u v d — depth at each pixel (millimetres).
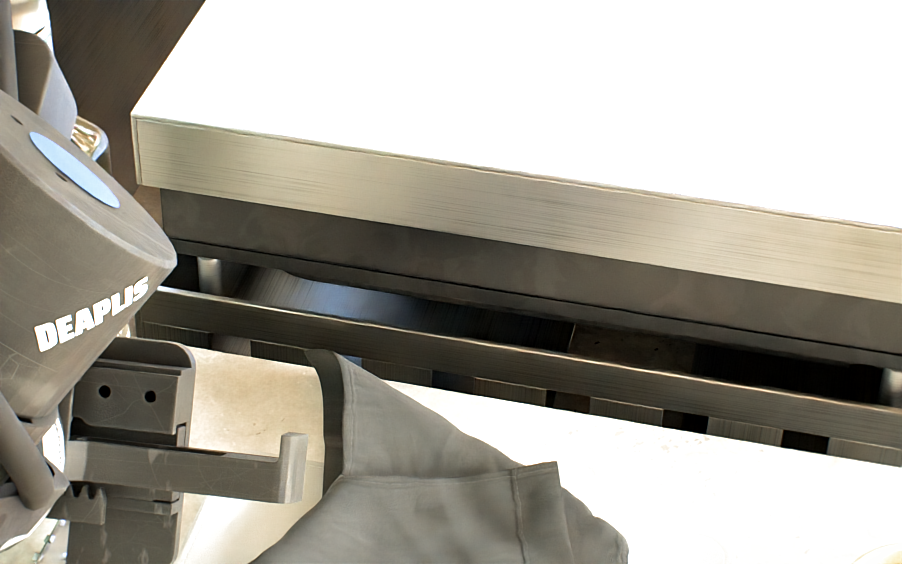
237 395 975
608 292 977
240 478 461
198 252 1025
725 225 921
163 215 1015
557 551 875
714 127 967
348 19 1047
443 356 1009
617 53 1024
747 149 951
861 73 1013
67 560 487
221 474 462
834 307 949
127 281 360
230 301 1022
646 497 921
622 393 996
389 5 1061
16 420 350
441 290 1002
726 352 1192
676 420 1176
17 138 361
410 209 960
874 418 967
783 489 928
